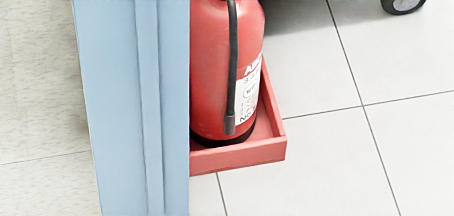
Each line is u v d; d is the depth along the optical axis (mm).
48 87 1946
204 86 1751
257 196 1858
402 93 2033
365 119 1986
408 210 1876
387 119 1992
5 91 1930
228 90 1730
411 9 2140
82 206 1805
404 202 1885
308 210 1853
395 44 2105
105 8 1292
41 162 1848
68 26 2038
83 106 1930
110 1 1284
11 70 1960
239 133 1876
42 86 1946
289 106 1984
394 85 2043
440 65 2086
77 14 1286
